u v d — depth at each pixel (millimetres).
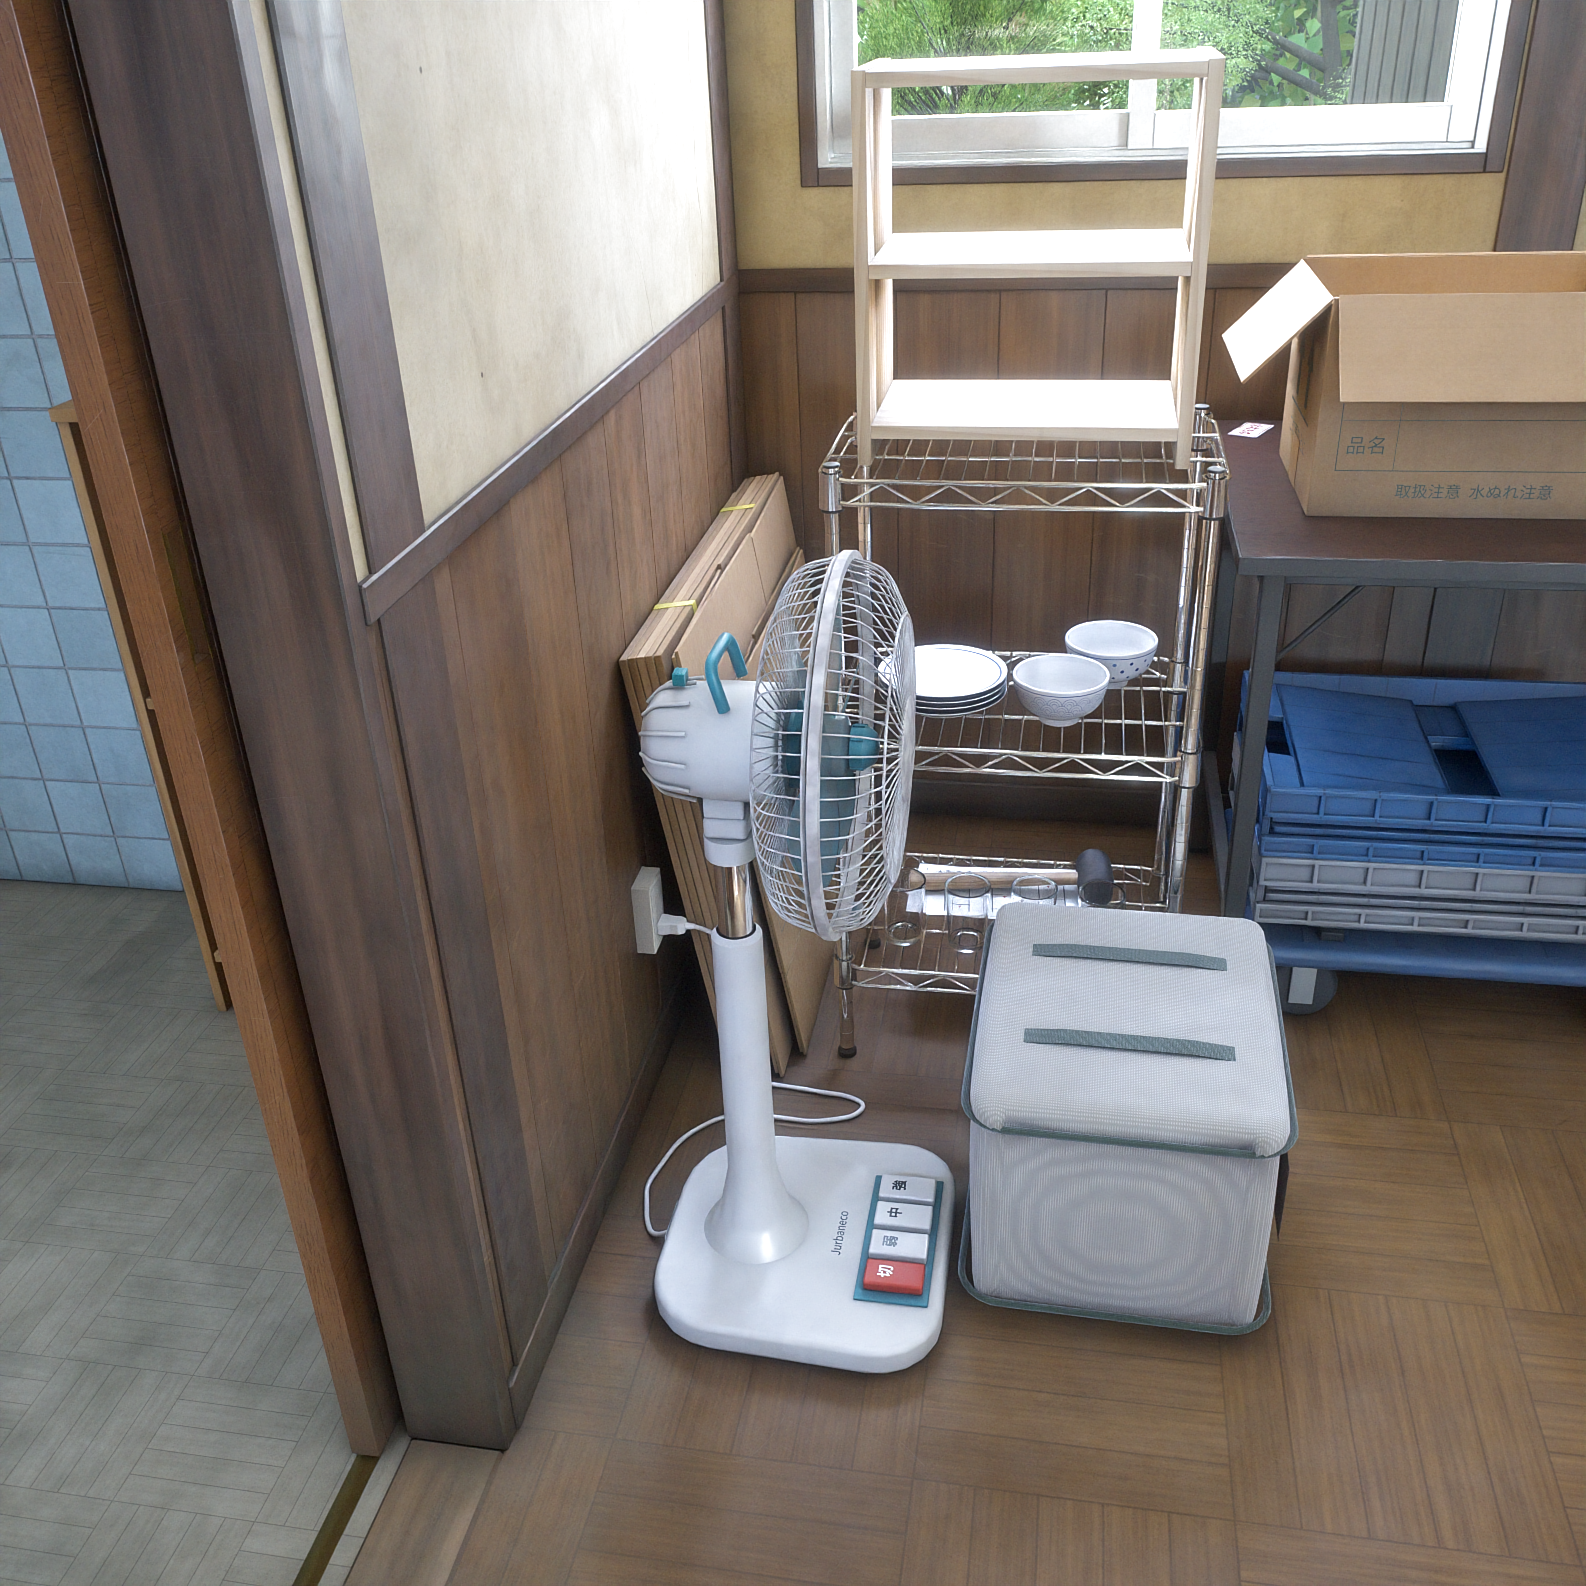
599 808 1805
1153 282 2252
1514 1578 1420
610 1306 1758
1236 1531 1474
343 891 1268
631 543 1881
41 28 965
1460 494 1847
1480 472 1831
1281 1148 1531
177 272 1035
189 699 1167
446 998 1374
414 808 1279
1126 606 2506
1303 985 2146
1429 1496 1499
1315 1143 1951
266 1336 1739
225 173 997
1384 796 1948
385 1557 1482
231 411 1077
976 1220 1665
